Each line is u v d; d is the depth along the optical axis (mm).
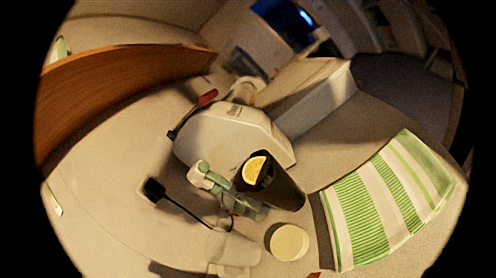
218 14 1585
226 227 343
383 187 120
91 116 153
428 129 304
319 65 418
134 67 244
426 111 342
